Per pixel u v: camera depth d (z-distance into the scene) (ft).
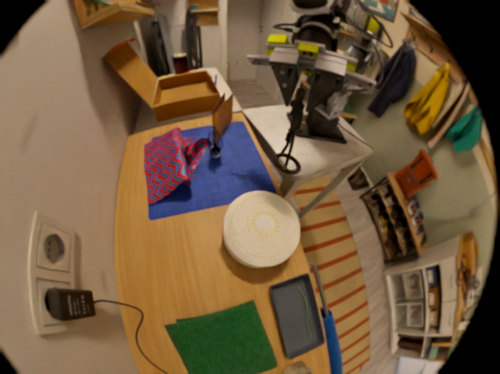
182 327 0.646
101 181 0.892
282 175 1.353
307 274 0.768
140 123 1.538
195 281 0.821
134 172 1.146
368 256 3.472
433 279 1.251
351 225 3.923
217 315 0.667
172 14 2.260
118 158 1.171
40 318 0.180
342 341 2.448
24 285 0.182
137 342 0.617
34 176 0.331
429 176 1.707
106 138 0.979
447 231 1.336
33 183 0.326
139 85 1.192
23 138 0.239
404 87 1.698
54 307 0.250
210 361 0.559
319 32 0.373
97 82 0.753
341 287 3.158
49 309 0.258
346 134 1.508
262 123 1.480
